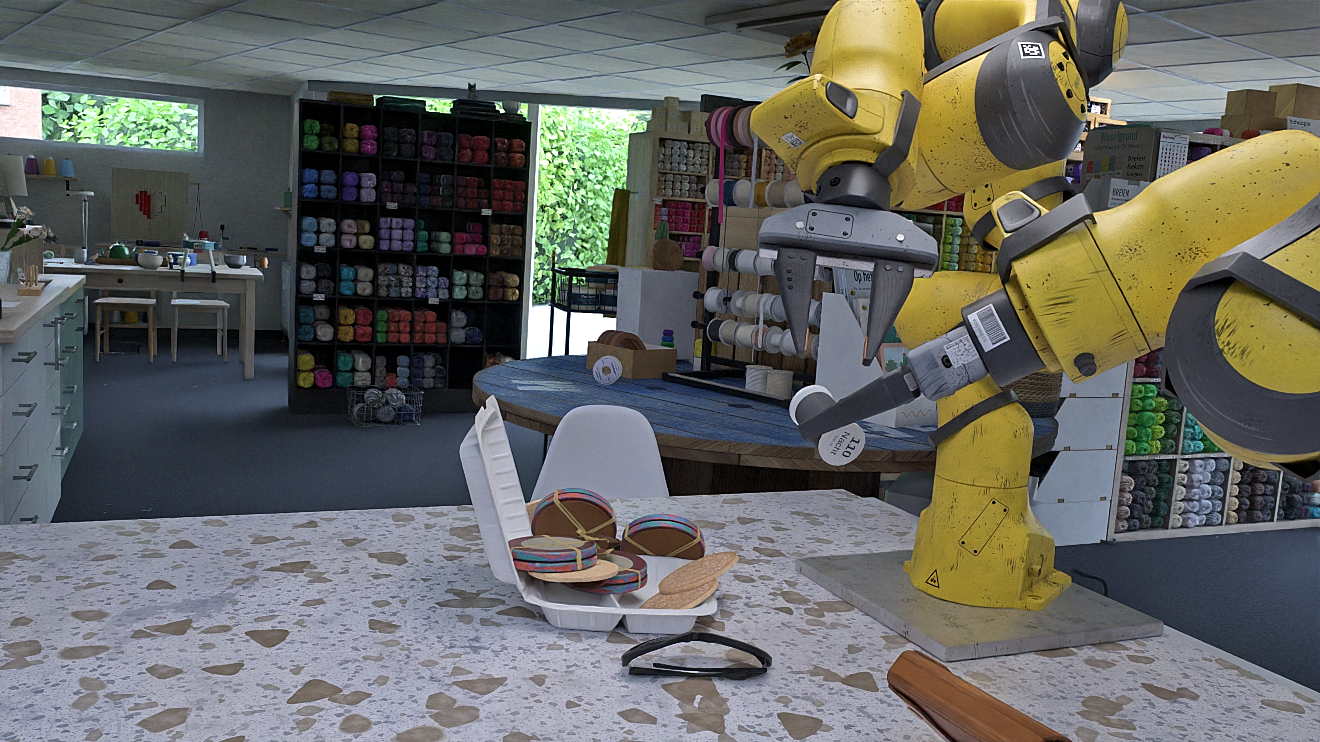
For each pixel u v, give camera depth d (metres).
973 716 0.764
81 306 5.229
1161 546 4.868
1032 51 0.811
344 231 6.552
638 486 2.627
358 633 1.130
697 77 7.239
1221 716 1.064
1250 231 0.578
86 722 0.903
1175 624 3.837
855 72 0.812
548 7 5.181
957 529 1.300
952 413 1.300
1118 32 1.141
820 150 0.793
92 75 9.626
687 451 2.669
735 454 2.645
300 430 6.145
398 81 8.571
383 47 6.815
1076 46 0.922
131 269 7.334
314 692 0.987
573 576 1.159
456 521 1.564
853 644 1.189
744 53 6.143
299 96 9.488
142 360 8.332
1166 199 0.602
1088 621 1.261
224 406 6.706
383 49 6.901
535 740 0.923
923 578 1.332
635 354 3.601
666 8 5.022
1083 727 1.019
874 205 0.775
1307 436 0.490
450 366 7.282
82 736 0.880
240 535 1.433
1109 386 4.742
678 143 6.422
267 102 10.232
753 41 5.739
